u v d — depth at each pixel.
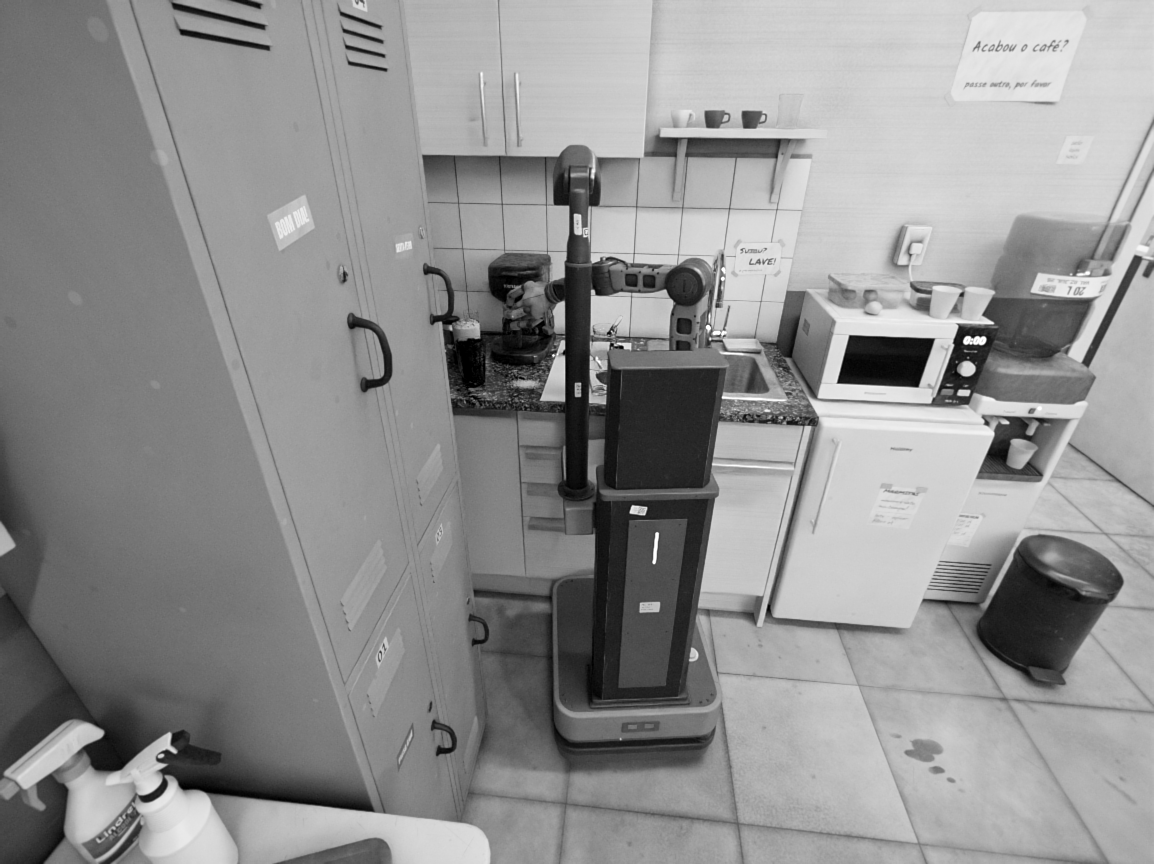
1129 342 2.784
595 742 1.507
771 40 1.592
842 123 1.674
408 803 1.014
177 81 0.424
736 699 1.741
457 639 1.275
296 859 0.686
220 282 0.480
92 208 0.436
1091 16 1.495
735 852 1.378
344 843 0.756
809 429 1.587
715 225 1.844
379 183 0.765
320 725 0.762
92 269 0.462
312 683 0.716
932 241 1.808
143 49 0.394
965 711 1.711
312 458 0.637
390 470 0.854
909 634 1.965
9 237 0.455
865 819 1.445
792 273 1.901
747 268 1.898
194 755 0.629
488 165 1.824
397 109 0.808
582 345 1.100
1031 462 1.841
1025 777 1.540
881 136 1.680
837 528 1.755
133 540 0.618
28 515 0.616
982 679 1.809
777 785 1.517
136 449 0.553
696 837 1.406
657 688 1.430
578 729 1.445
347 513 0.726
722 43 1.607
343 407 0.701
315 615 0.662
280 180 0.553
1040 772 1.552
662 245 1.892
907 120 1.653
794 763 1.569
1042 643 1.763
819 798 1.489
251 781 0.858
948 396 1.639
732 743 1.618
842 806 1.472
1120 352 2.831
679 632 1.329
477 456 1.751
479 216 1.906
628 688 1.424
